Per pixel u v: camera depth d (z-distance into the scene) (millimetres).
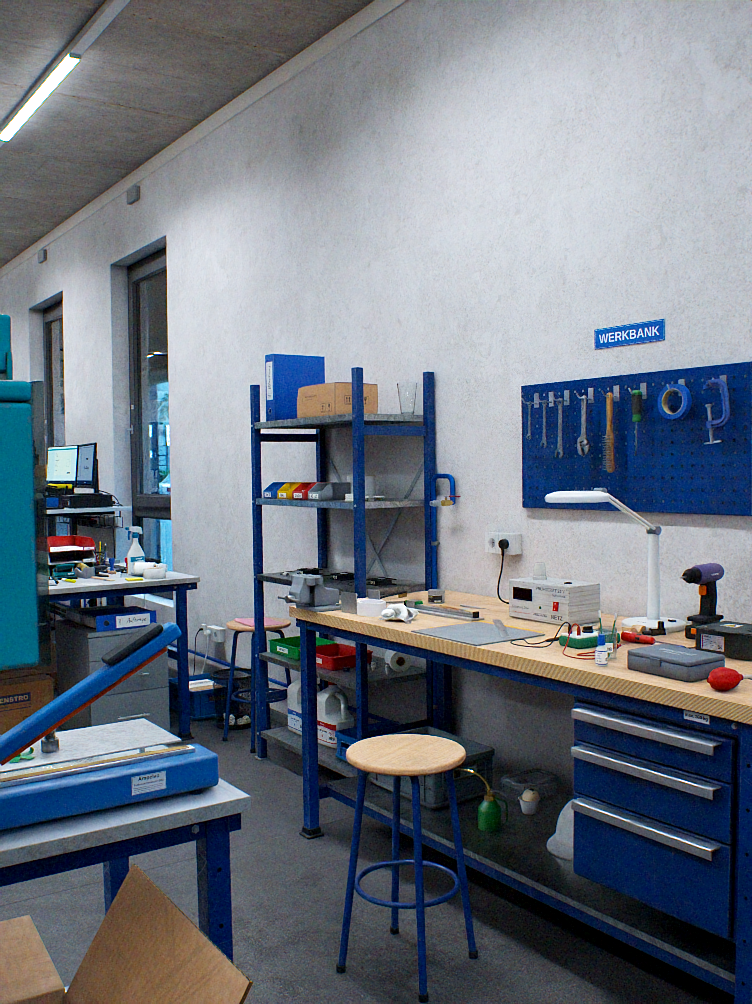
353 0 4280
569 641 2694
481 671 2761
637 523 3186
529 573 3616
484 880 3188
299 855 3422
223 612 5774
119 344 7240
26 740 1474
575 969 2595
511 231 3630
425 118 4031
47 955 780
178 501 6267
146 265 6897
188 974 636
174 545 6345
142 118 5701
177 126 5853
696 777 2155
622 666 2437
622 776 2334
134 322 7149
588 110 3291
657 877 2252
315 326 4807
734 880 2121
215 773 1633
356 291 4499
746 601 2854
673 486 3037
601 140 3249
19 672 5200
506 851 2939
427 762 2511
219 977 610
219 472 5754
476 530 3857
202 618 6023
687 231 2979
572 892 2640
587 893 2631
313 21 4483
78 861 1467
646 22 3069
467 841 3026
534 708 3616
